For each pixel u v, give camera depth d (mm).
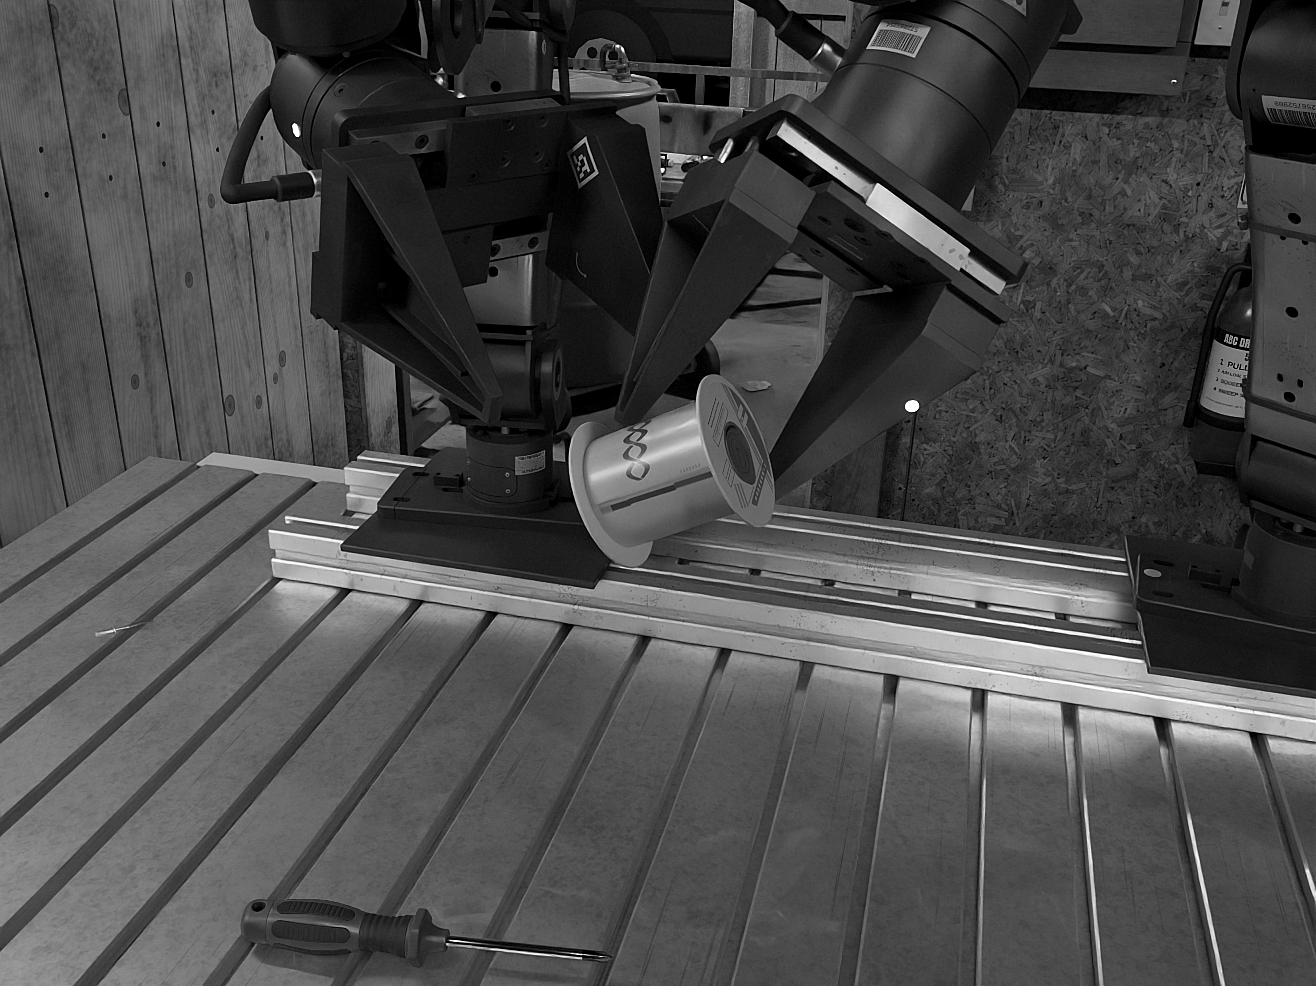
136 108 1864
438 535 909
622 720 787
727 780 736
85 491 1882
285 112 527
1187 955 621
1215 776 752
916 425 2330
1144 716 807
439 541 901
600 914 635
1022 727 792
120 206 1862
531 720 785
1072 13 451
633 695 813
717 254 397
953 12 411
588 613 882
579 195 505
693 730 800
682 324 414
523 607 893
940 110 409
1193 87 1984
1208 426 2076
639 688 820
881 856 680
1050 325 2192
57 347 1783
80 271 1804
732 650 866
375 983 591
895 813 713
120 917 624
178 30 1926
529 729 776
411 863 667
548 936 621
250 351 2234
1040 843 693
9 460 1728
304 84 516
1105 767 757
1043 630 826
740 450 432
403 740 782
